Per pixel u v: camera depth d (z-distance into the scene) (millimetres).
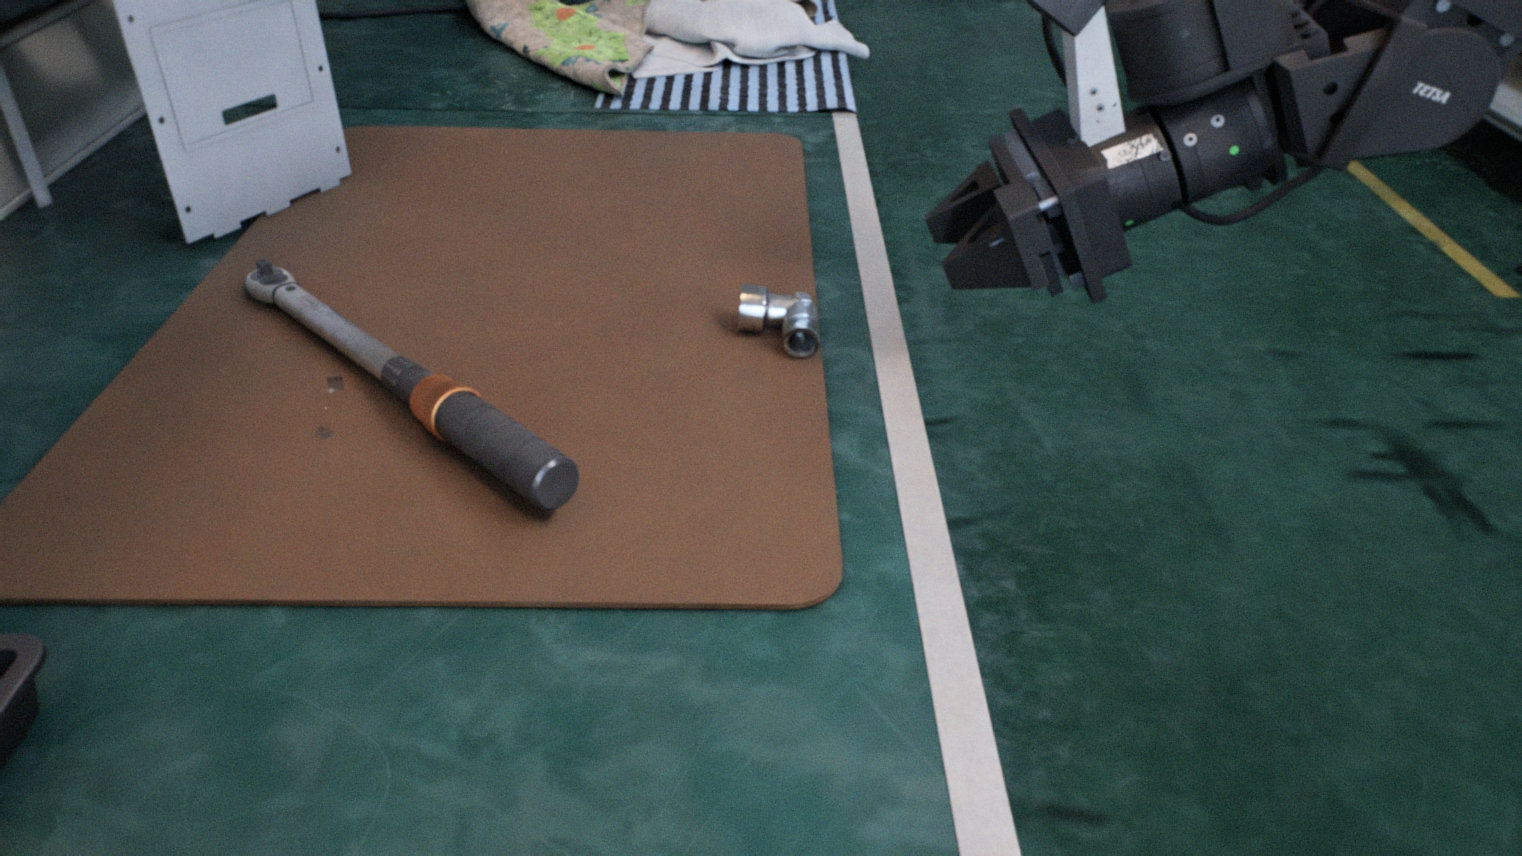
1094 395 2152
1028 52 4033
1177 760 1439
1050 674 1556
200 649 452
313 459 552
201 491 530
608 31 1106
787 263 740
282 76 769
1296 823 1366
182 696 431
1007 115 3474
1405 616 1666
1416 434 2060
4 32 789
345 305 682
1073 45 567
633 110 994
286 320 665
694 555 497
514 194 826
